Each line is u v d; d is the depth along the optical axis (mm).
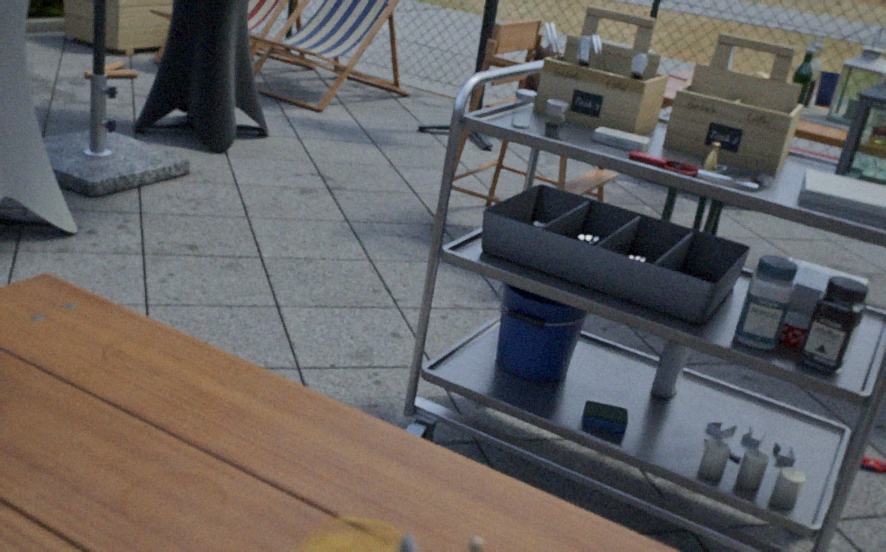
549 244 2059
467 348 2375
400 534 879
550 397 2207
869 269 4323
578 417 2141
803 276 2045
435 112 5914
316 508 902
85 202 3638
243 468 938
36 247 3194
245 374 1104
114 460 918
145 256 3262
